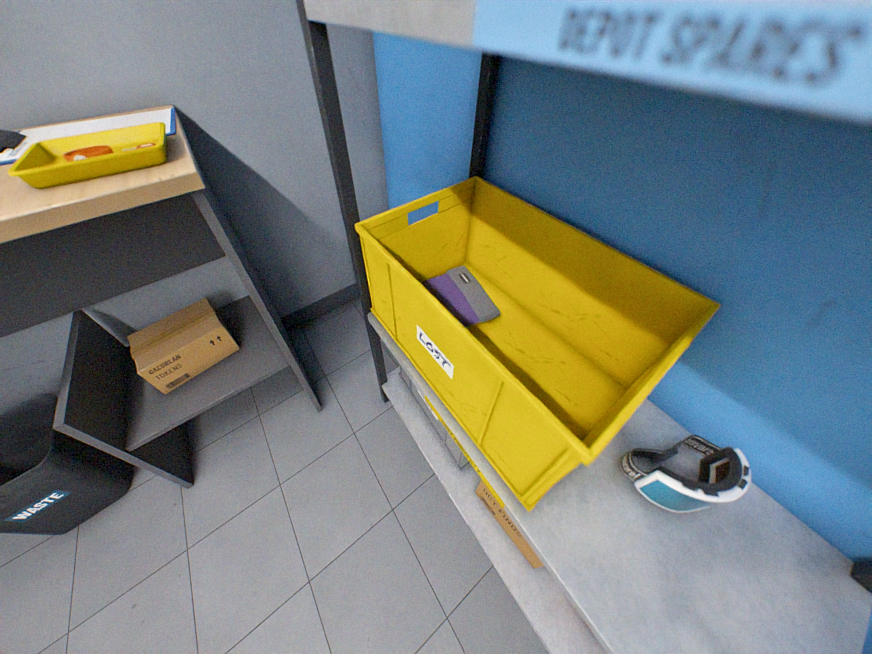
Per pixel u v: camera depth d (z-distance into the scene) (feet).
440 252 2.800
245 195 3.332
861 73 0.310
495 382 1.392
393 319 2.253
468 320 2.449
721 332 1.651
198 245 3.204
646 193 1.681
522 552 2.523
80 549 2.989
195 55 2.509
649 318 1.811
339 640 2.550
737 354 1.631
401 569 2.853
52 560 2.934
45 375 3.169
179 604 2.713
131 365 3.181
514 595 2.392
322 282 4.667
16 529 2.681
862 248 1.156
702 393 1.865
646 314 1.816
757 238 1.385
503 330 2.548
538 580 2.441
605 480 1.792
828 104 0.333
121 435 2.637
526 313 2.674
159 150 1.660
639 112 1.561
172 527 3.100
